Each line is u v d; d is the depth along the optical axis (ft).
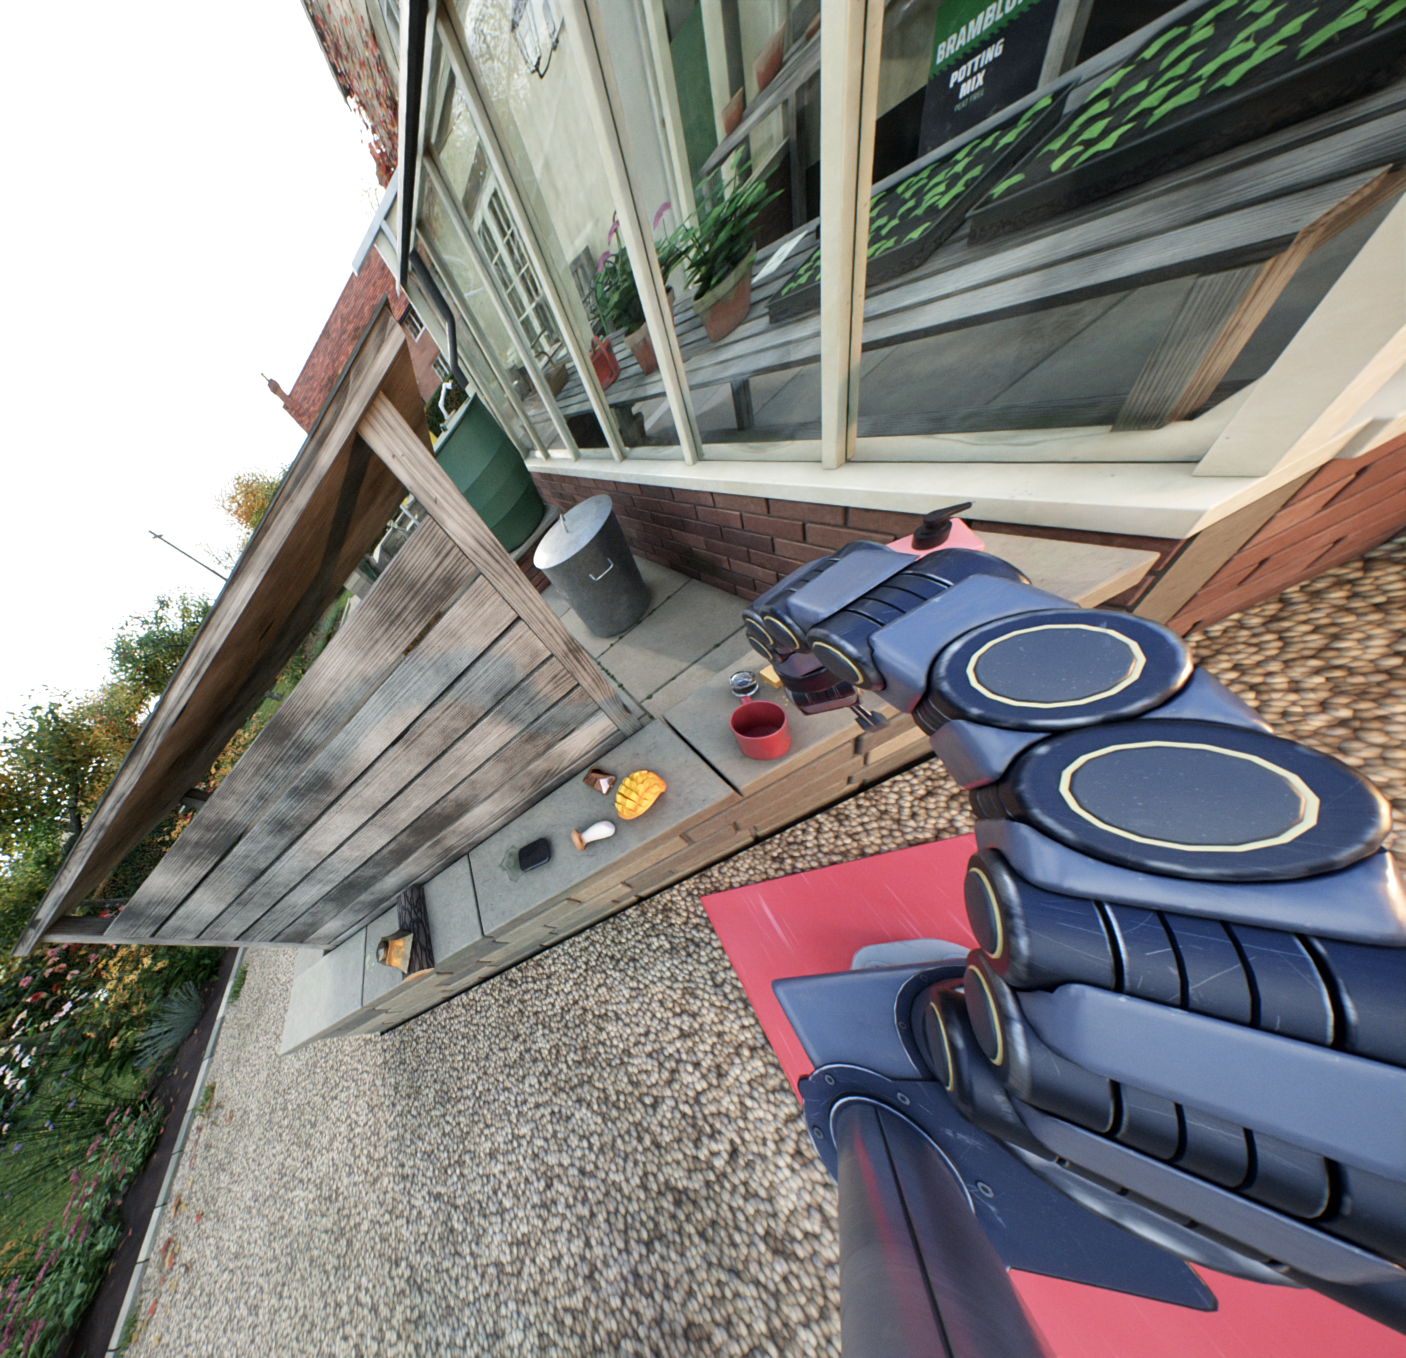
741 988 2.695
